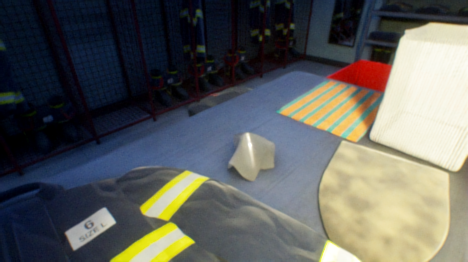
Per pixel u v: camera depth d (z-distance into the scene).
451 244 0.495
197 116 0.960
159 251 0.460
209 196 0.566
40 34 2.213
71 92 2.527
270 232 0.479
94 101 2.716
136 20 2.193
